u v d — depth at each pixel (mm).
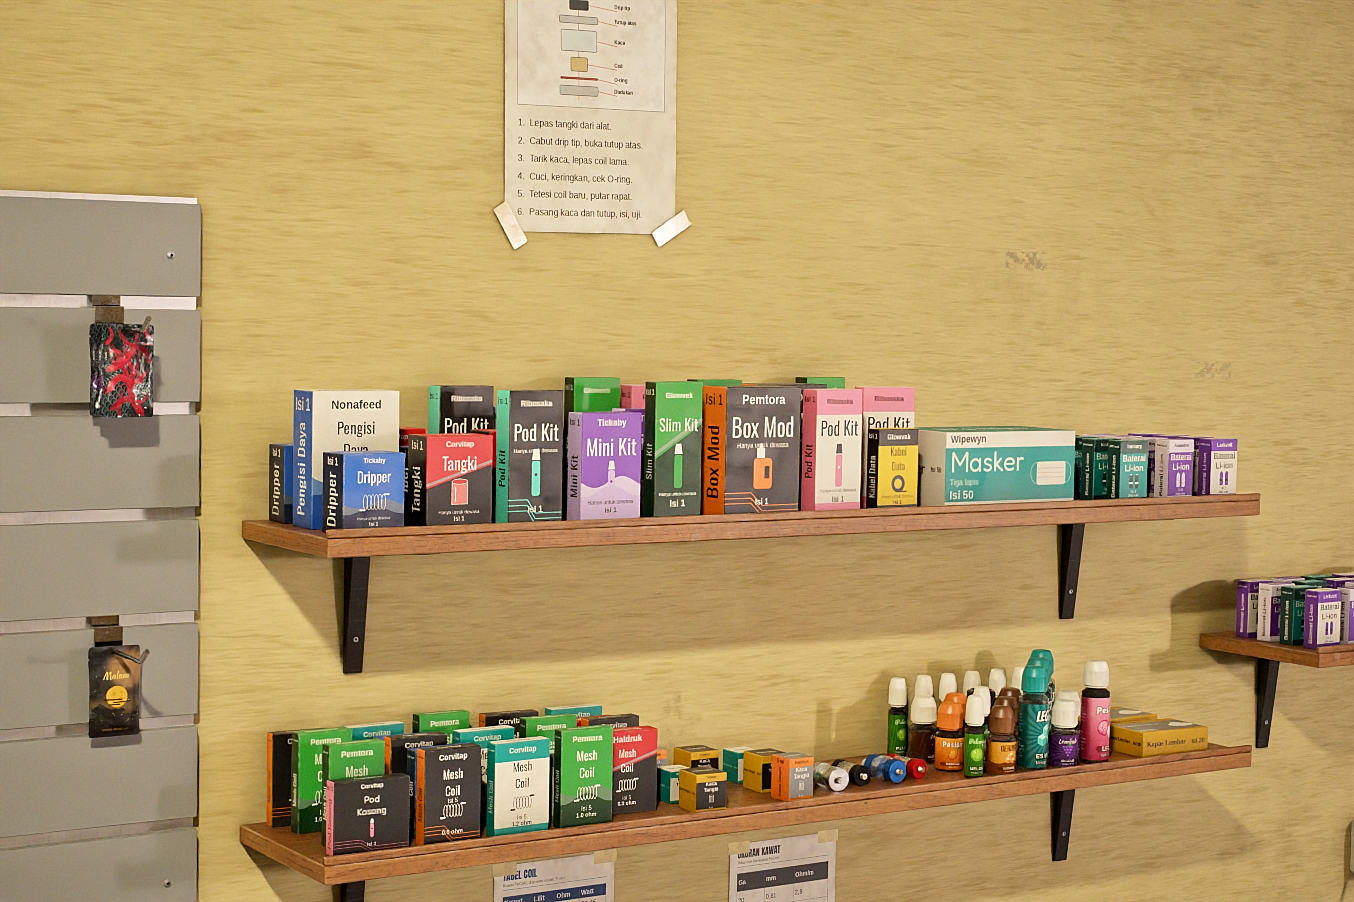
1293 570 3131
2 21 2156
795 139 2647
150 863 2264
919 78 2738
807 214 2663
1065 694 2761
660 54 2541
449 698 2451
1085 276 2898
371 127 2363
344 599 2376
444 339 2422
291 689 2353
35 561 2185
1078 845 2949
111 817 2240
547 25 2464
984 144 2797
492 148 2439
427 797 2246
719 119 2590
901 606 2771
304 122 2323
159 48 2238
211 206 2276
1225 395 3042
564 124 2481
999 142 2810
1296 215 3093
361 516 2185
